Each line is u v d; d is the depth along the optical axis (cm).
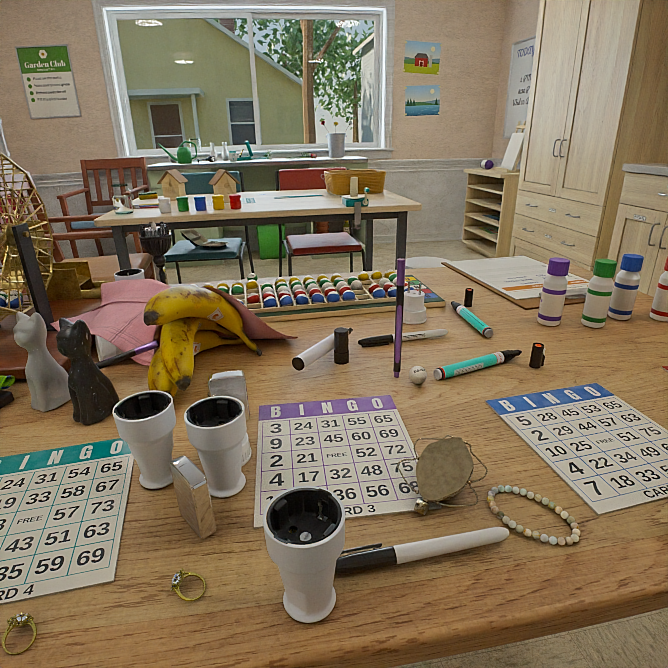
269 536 24.4
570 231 269.7
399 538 33.4
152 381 50.6
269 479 39.3
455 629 27.0
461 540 31.3
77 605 28.6
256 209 192.6
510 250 339.7
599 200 243.2
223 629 27.2
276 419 47.7
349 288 79.3
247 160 374.3
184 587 29.9
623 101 219.7
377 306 76.0
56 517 35.4
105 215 189.9
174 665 25.2
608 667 89.9
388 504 36.3
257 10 376.1
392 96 409.9
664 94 221.2
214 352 63.5
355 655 26.0
